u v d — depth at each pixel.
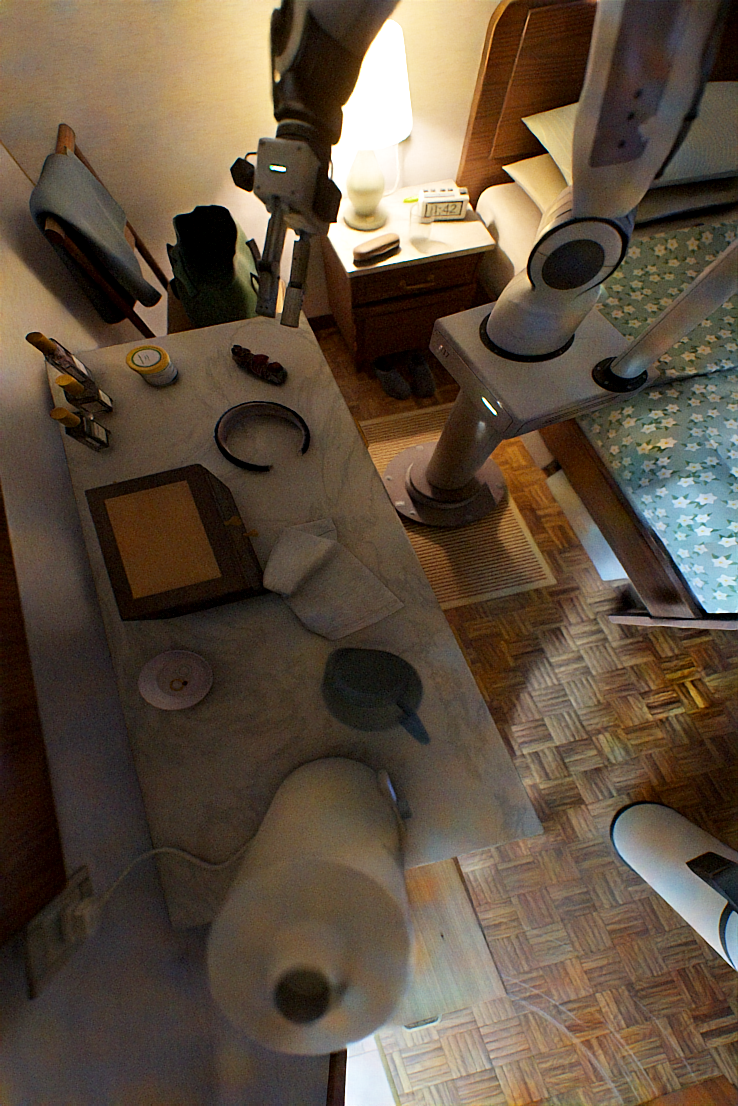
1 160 0.898
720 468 0.927
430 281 1.264
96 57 0.833
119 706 0.565
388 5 0.337
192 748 0.525
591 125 0.371
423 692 0.539
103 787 0.482
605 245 0.462
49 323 0.812
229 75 0.906
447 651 0.553
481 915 1.170
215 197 1.147
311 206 0.439
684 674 1.344
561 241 0.469
